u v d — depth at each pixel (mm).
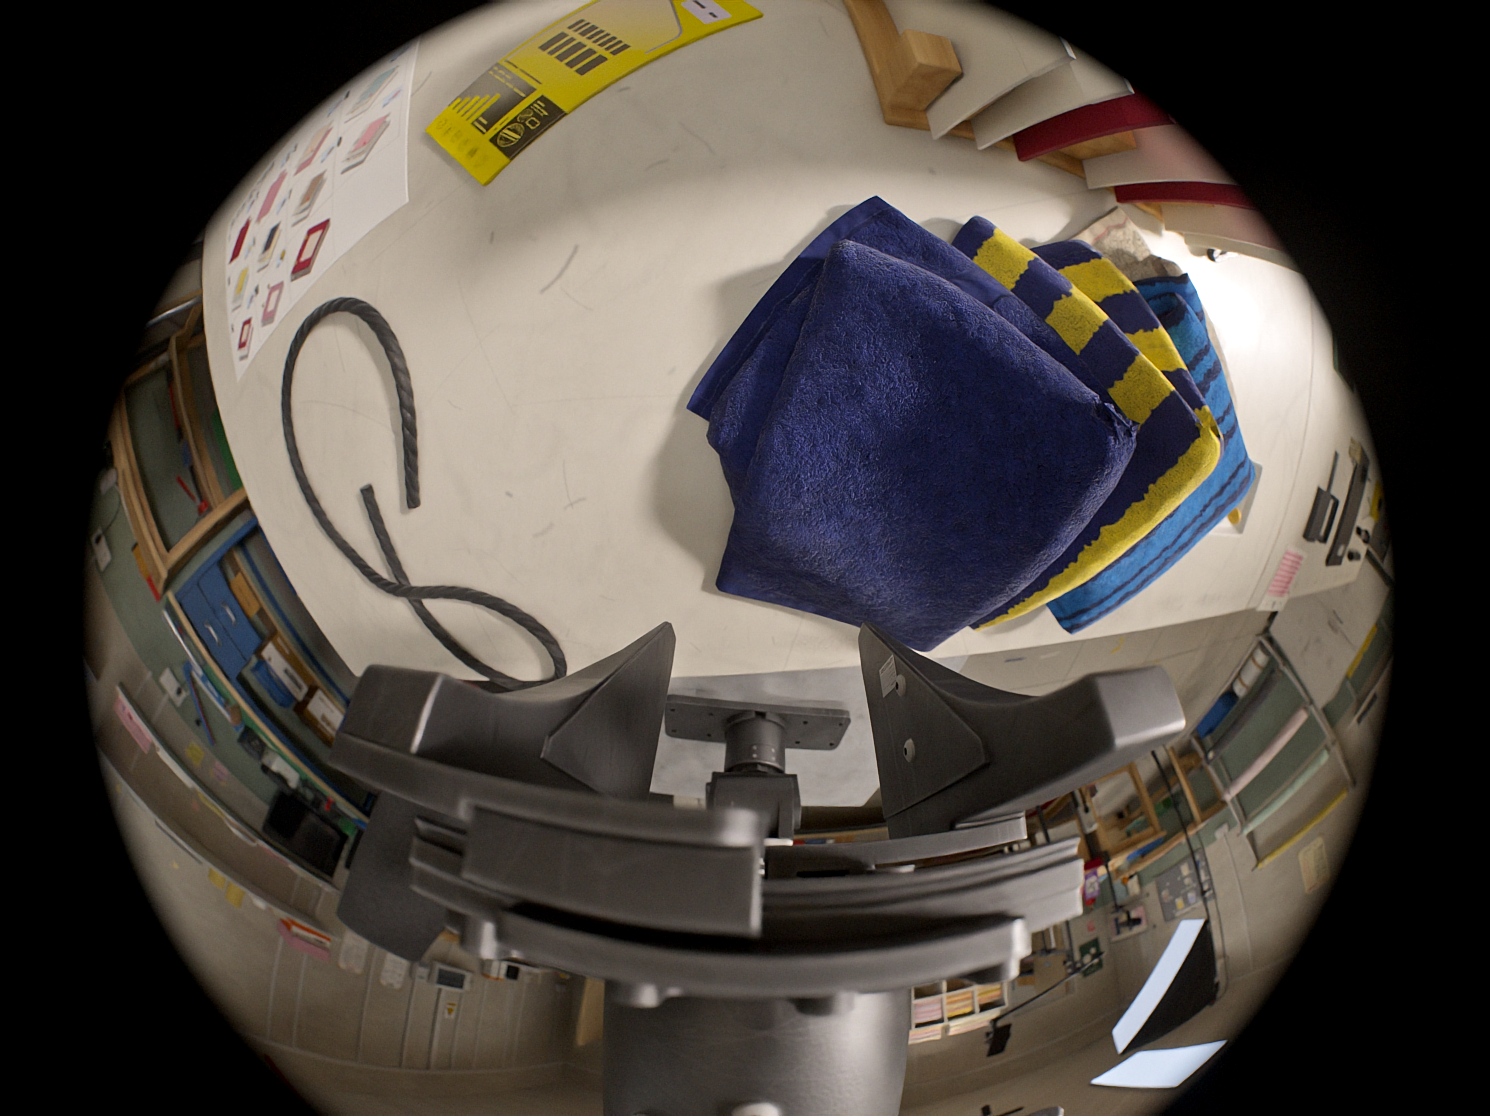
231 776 731
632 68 58
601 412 193
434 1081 856
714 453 208
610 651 307
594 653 310
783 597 255
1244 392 100
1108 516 134
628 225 128
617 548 248
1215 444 71
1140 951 1699
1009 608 210
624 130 90
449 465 210
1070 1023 1687
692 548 246
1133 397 101
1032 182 83
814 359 151
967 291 122
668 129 92
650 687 127
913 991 2777
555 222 123
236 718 637
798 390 160
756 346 167
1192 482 89
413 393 174
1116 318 96
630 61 54
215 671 560
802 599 252
